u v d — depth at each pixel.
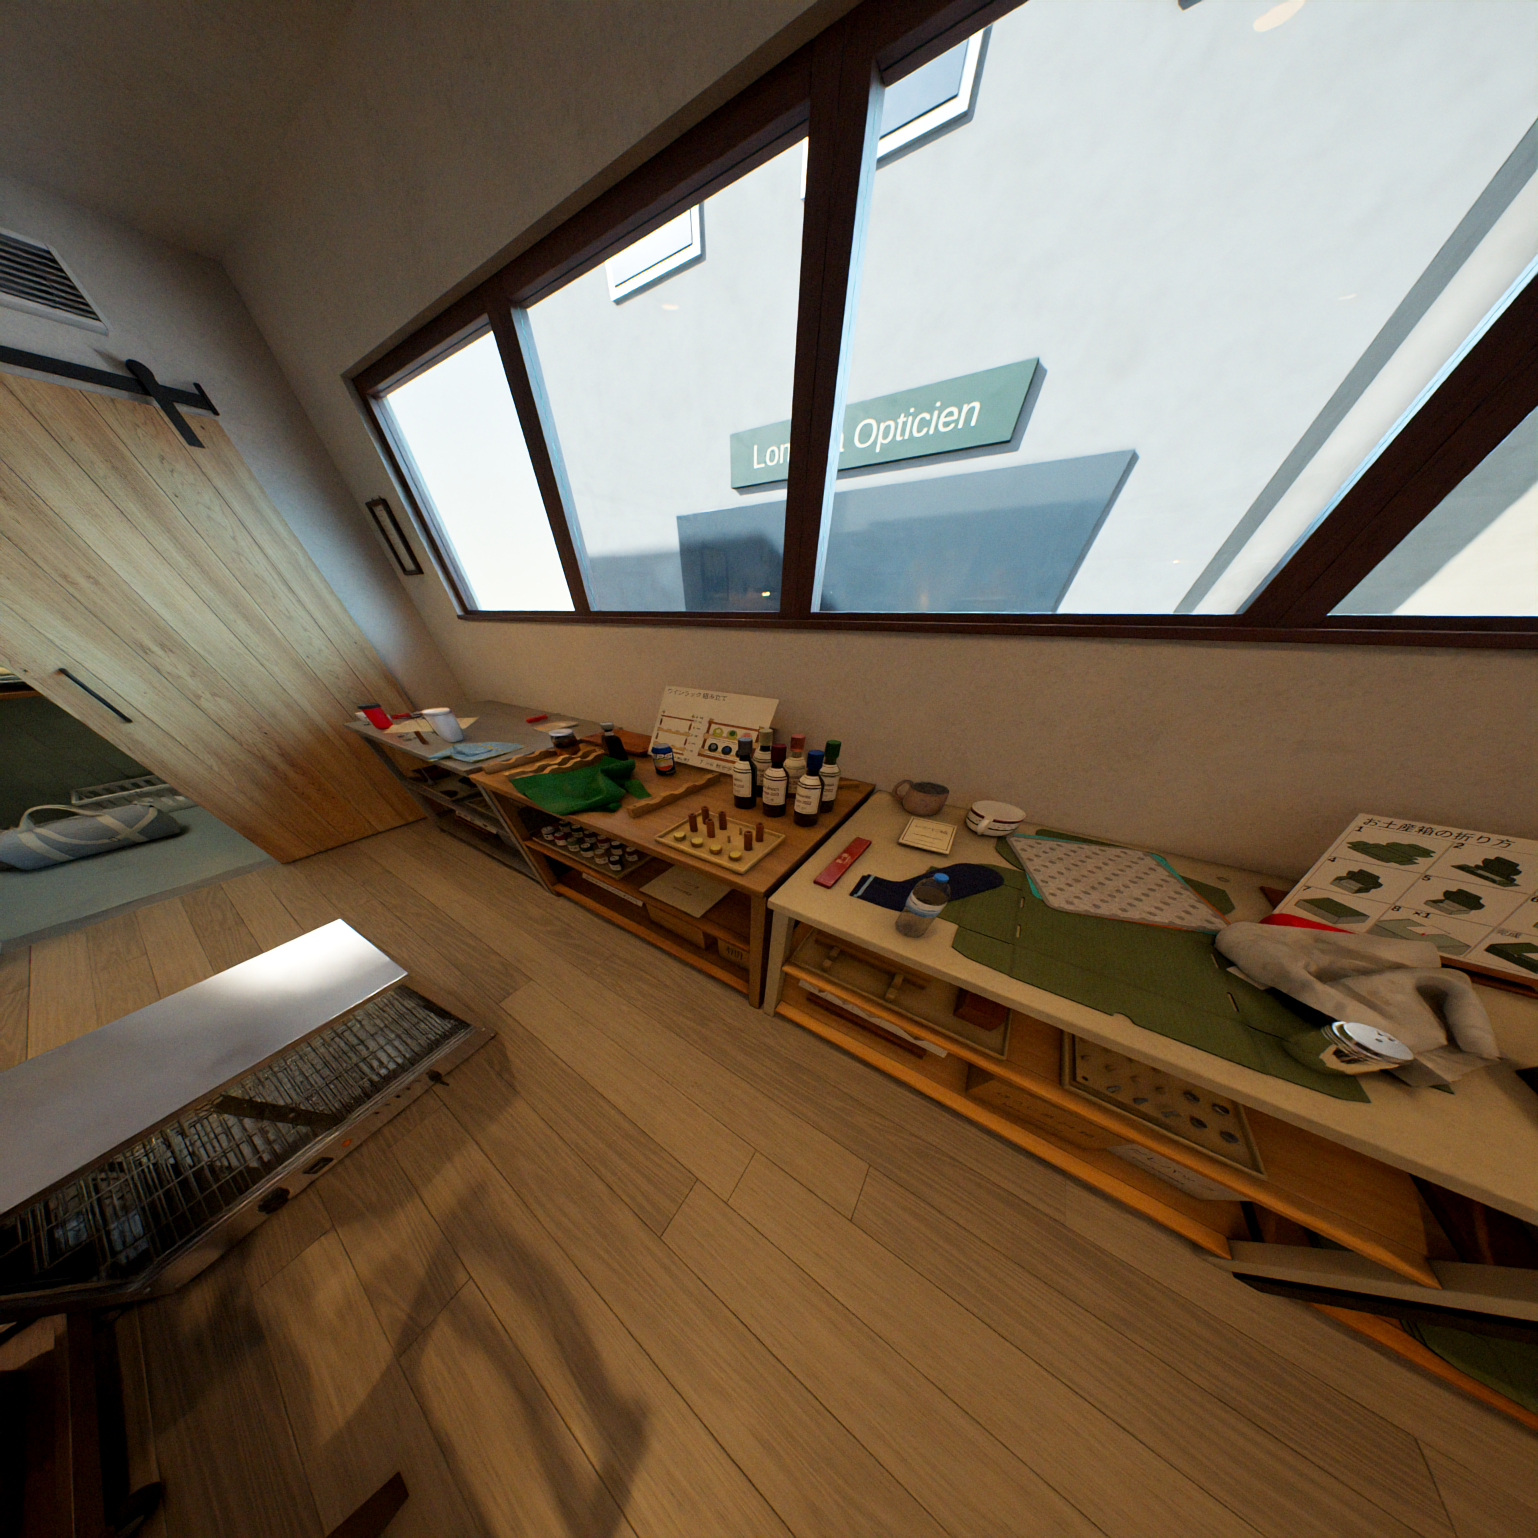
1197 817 0.770
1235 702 0.644
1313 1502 0.535
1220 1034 0.473
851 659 0.931
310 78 0.763
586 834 1.324
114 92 0.784
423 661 1.976
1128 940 0.607
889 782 1.092
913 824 0.908
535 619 1.435
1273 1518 0.525
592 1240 0.756
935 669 0.849
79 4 0.669
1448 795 0.589
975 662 0.802
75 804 2.062
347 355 1.143
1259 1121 0.629
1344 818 0.663
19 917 1.543
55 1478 0.498
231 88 0.778
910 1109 0.953
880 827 0.924
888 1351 0.643
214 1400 0.603
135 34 0.705
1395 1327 0.616
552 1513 0.528
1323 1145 0.601
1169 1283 0.708
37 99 0.795
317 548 1.550
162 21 0.689
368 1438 0.576
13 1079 0.630
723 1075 1.023
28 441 1.051
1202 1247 0.732
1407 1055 0.388
